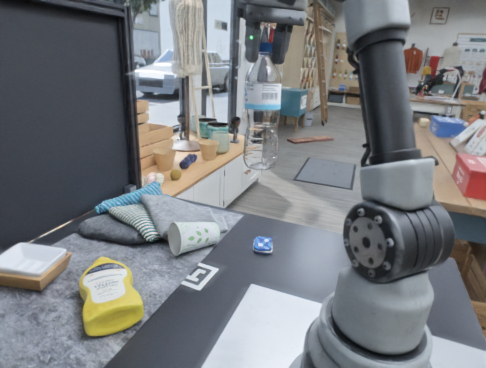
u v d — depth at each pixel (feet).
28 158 2.488
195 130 10.527
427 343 1.076
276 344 1.735
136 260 2.467
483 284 4.735
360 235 1.003
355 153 15.191
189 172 7.127
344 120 23.728
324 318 1.166
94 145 3.077
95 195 3.201
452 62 22.013
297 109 18.091
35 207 2.616
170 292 2.158
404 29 0.961
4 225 2.406
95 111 3.016
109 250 2.569
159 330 1.860
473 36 26.664
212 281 2.294
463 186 3.718
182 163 7.173
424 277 0.995
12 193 2.420
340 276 1.097
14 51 2.257
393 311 0.958
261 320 1.890
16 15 2.230
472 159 3.947
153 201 2.846
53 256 2.265
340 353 1.053
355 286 1.030
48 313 1.926
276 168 12.461
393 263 0.898
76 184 2.960
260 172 10.812
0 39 2.164
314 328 1.253
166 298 2.103
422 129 7.540
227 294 2.177
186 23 7.499
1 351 1.674
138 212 2.772
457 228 3.714
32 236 2.636
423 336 1.101
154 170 7.128
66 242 2.639
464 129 6.629
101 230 2.671
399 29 0.946
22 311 1.930
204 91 11.683
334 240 2.909
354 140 17.746
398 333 0.984
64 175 2.821
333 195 10.260
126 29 3.060
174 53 7.829
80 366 1.616
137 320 1.851
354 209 1.022
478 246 6.704
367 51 0.977
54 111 2.623
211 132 9.323
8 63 2.235
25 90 2.375
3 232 2.409
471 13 26.291
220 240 2.809
